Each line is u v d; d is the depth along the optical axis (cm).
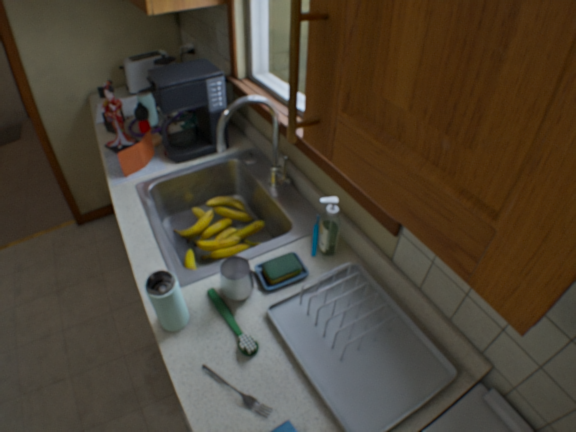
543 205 21.5
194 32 172.8
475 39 21.9
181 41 199.8
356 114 37.6
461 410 68.1
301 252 103.4
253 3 121.0
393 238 89.0
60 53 166.1
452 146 27.4
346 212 104.9
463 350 74.7
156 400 150.5
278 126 110.2
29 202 253.0
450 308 77.1
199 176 135.2
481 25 21.0
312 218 113.9
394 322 85.6
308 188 116.9
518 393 64.0
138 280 93.9
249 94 130.7
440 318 79.1
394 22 27.7
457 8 22.1
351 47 34.0
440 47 24.7
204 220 126.2
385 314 87.4
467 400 69.7
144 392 152.9
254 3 121.2
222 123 99.1
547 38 17.8
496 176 24.9
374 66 31.8
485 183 26.0
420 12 25.0
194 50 181.2
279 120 109.2
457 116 25.8
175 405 149.5
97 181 225.1
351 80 36.3
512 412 64.0
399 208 35.5
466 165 27.0
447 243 31.1
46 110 179.7
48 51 161.7
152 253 101.5
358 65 34.5
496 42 20.6
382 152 35.0
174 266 97.9
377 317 86.7
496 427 64.4
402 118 31.4
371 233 97.0
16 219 237.8
